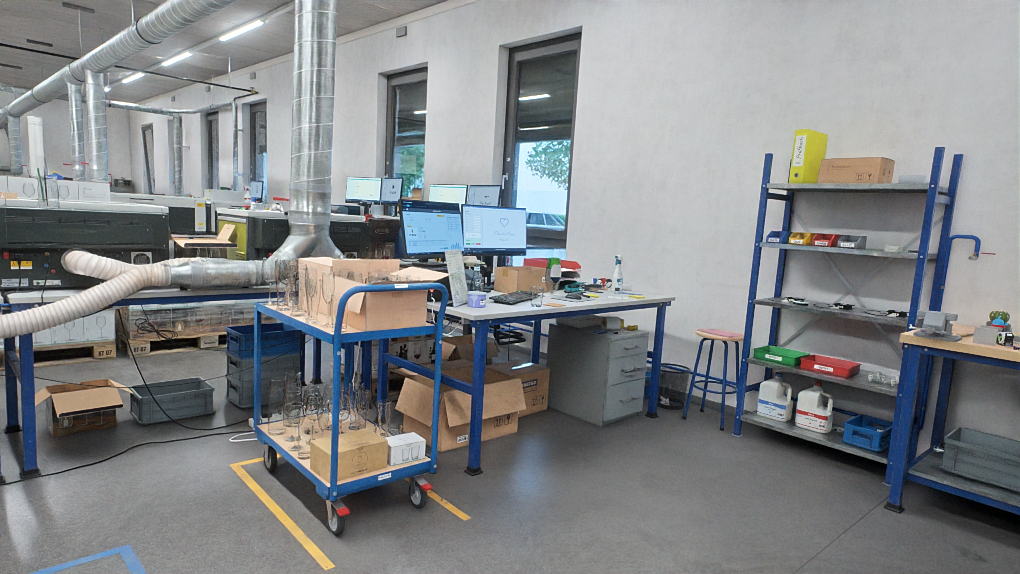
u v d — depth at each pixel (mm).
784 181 4135
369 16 7361
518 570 2376
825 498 3191
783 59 4107
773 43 4150
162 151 14676
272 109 10067
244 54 9784
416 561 2396
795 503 3109
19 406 3847
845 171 3566
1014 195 3294
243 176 11113
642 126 4922
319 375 4640
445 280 3394
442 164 6852
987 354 2792
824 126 3941
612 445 3728
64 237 3003
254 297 3523
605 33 5145
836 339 3948
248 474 3064
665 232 4813
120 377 4530
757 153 4258
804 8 4001
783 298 4057
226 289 3393
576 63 5536
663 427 4110
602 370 4013
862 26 3767
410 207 3363
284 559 2365
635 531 2724
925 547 2770
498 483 3115
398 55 7370
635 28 4929
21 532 2476
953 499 3294
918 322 3448
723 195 4451
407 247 3317
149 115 15293
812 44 3974
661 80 4778
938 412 3517
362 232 4066
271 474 3077
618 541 2632
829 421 3763
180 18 5001
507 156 6249
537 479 3189
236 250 3846
